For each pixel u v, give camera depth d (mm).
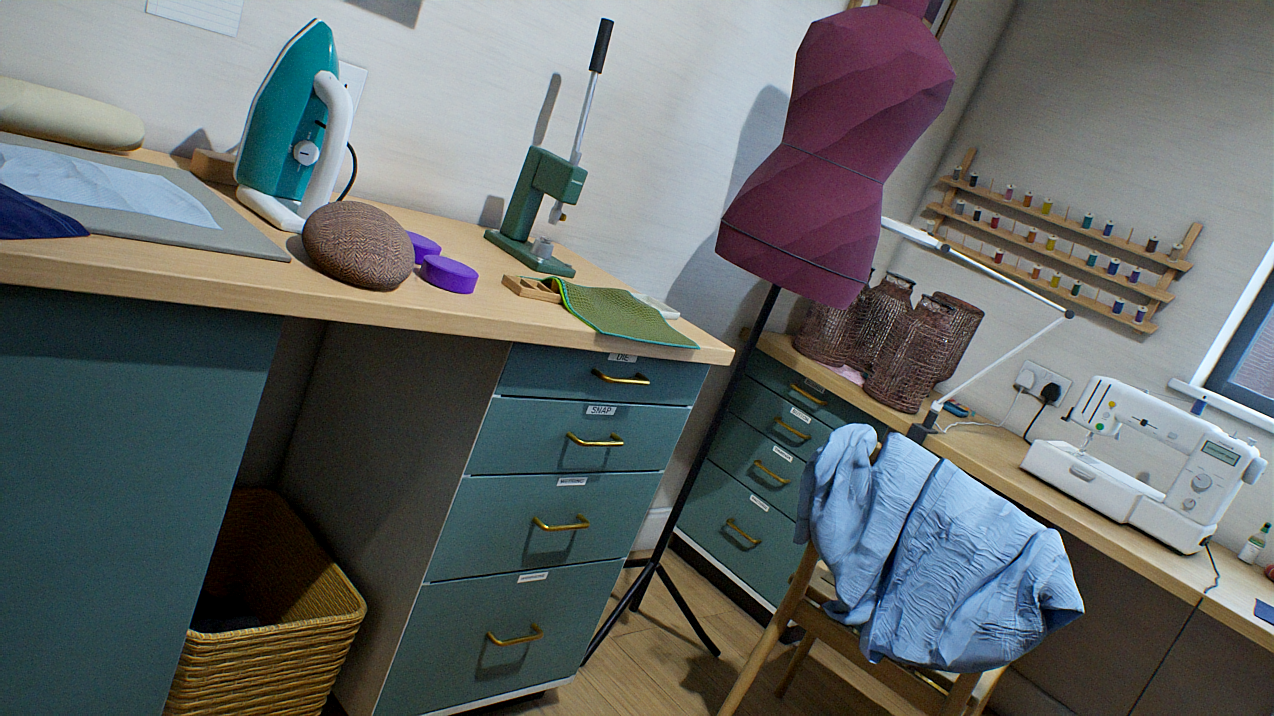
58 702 1180
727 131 2299
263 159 1331
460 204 1874
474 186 1877
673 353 1626
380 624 1591
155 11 1370
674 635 2471
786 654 2612
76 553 1105
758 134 2381
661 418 1756
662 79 2081
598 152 2053
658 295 2405
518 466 1550
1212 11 2549
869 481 1738
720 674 2380
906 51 1904
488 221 1939
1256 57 2474
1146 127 2636
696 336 1730
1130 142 2660
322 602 1634
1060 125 2791
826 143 1999
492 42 1758
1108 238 2637
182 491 1160
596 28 1901
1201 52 2559
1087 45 2757
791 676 2358
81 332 996
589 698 2076
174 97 1439
